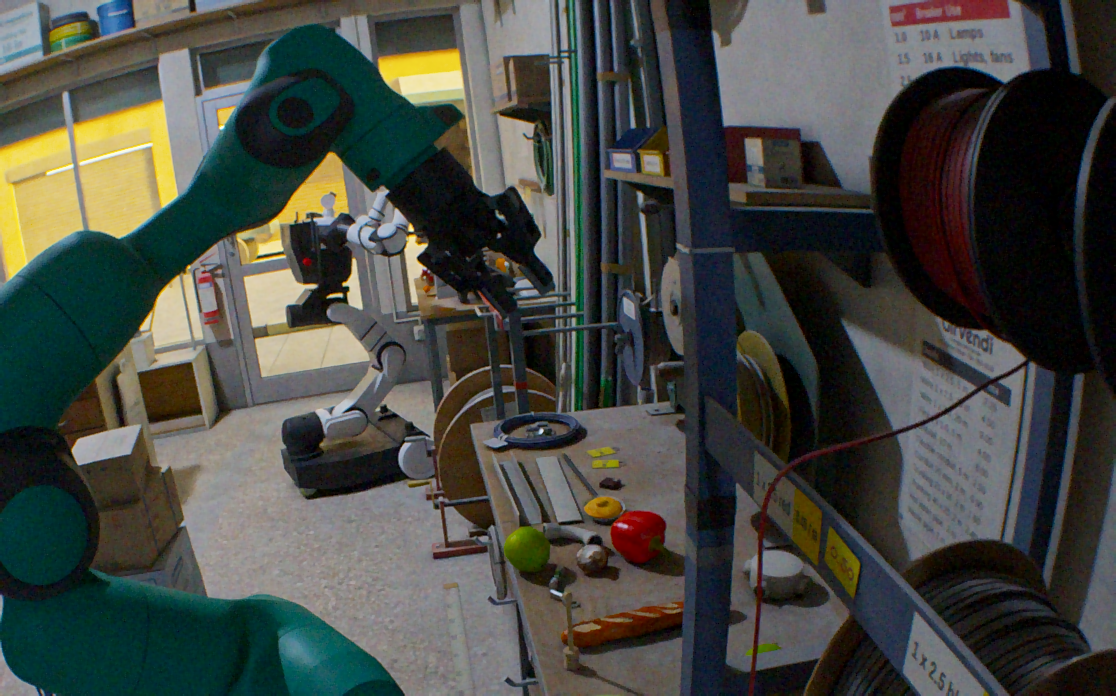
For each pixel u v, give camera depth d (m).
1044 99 0.333
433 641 2.718
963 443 0.909
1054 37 0.471
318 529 3.575
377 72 0.677
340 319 3.657
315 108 0.631
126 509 2.521
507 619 2.779
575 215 2.177
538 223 3.908
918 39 0.744
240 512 3.849
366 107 0.672
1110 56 0.436
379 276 5.052
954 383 0.905
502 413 2.808
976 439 0.877
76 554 0.535
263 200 0.703
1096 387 0.626
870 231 0.579
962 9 0.631
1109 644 0.649
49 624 0.587
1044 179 0.358
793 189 1.022
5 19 3.798
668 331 1.536
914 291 0.503
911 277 0.498
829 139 1.074
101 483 2.504
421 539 3.372
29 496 0.506
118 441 2.618
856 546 0.411
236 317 5.117
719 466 0.667
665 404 1.931
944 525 0.986
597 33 1.747
